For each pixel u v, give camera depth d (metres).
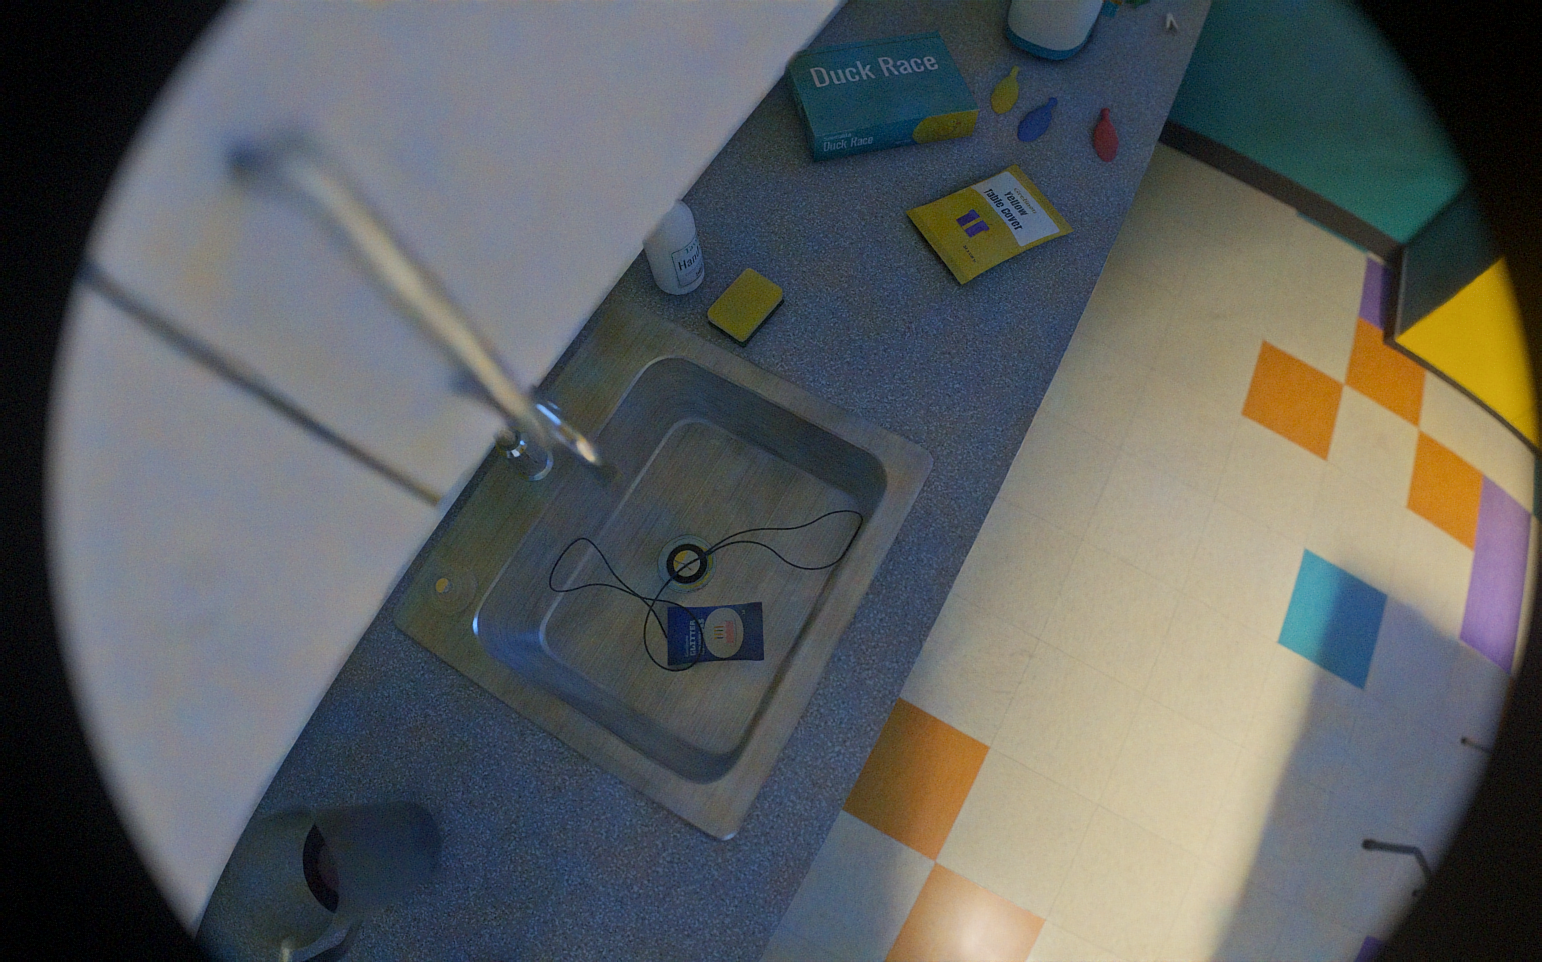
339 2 0.143
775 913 0.685
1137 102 1.051
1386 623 1.656
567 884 0.694
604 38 0.238
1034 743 1.583
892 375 0.886
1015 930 1.449
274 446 0.195
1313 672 1.621
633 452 0.973
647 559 0.982
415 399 0.246
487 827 0.712
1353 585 1.692
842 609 0.785
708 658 0.927
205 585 0.191
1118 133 1.026
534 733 0.745
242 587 0.206
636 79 0.269
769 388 0.878
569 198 0.271
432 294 0.174
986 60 1.078
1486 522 1.743
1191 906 1.452
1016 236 0.929
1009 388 0.879
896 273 0.937
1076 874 1.485
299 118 0.152
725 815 0.715
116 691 0.169
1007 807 1.537
